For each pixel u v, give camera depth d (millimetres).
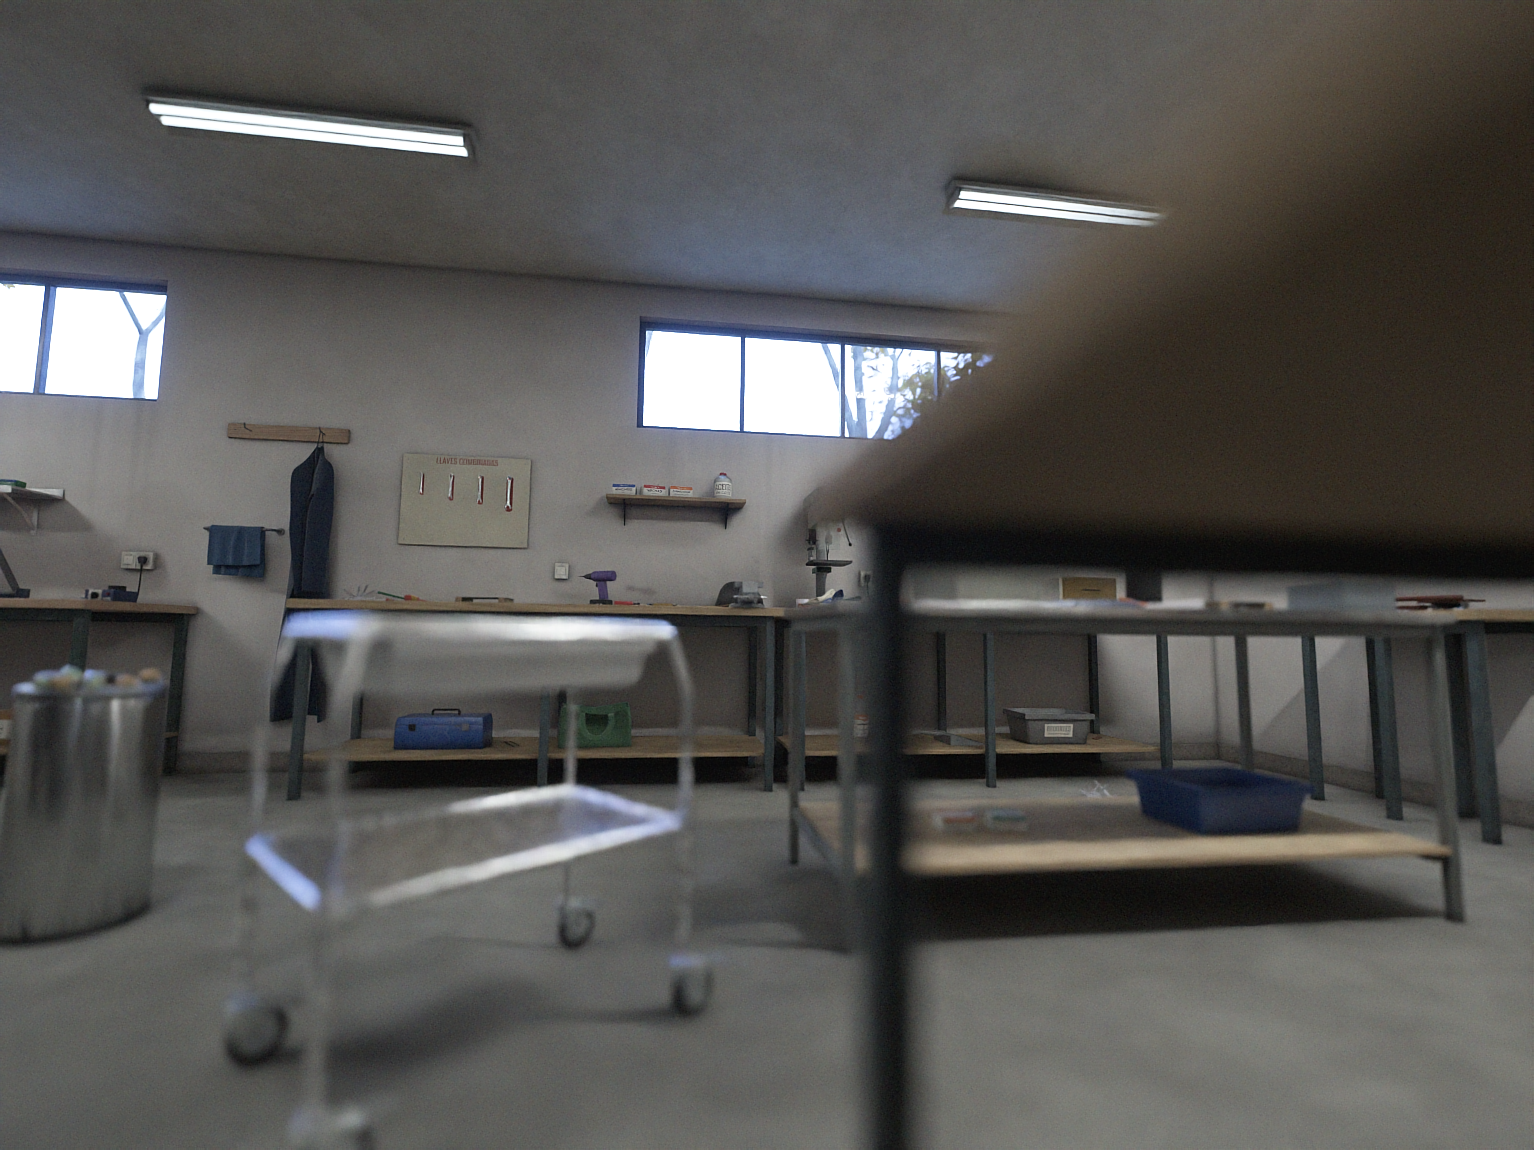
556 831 1345
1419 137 140
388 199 3463
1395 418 315
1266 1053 1290
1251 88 164
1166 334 232
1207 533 635
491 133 2996
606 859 2352
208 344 3886
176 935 1726
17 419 3717
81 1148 1016
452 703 3896
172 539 3771
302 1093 1143
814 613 1965
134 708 1813
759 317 4356
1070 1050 1291
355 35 2512
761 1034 1330
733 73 2659
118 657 3683
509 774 3745
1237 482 445
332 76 2699
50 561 3679
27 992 1448
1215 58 2563
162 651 3715
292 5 2394
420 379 4031
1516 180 153
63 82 2746
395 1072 1201
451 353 4070
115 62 2645
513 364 4115
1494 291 201
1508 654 3002
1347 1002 1477
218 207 3546
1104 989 1519
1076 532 616
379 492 3943
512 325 4134
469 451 4034
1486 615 2701
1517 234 173
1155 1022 1390
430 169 3234
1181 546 630
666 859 2360
